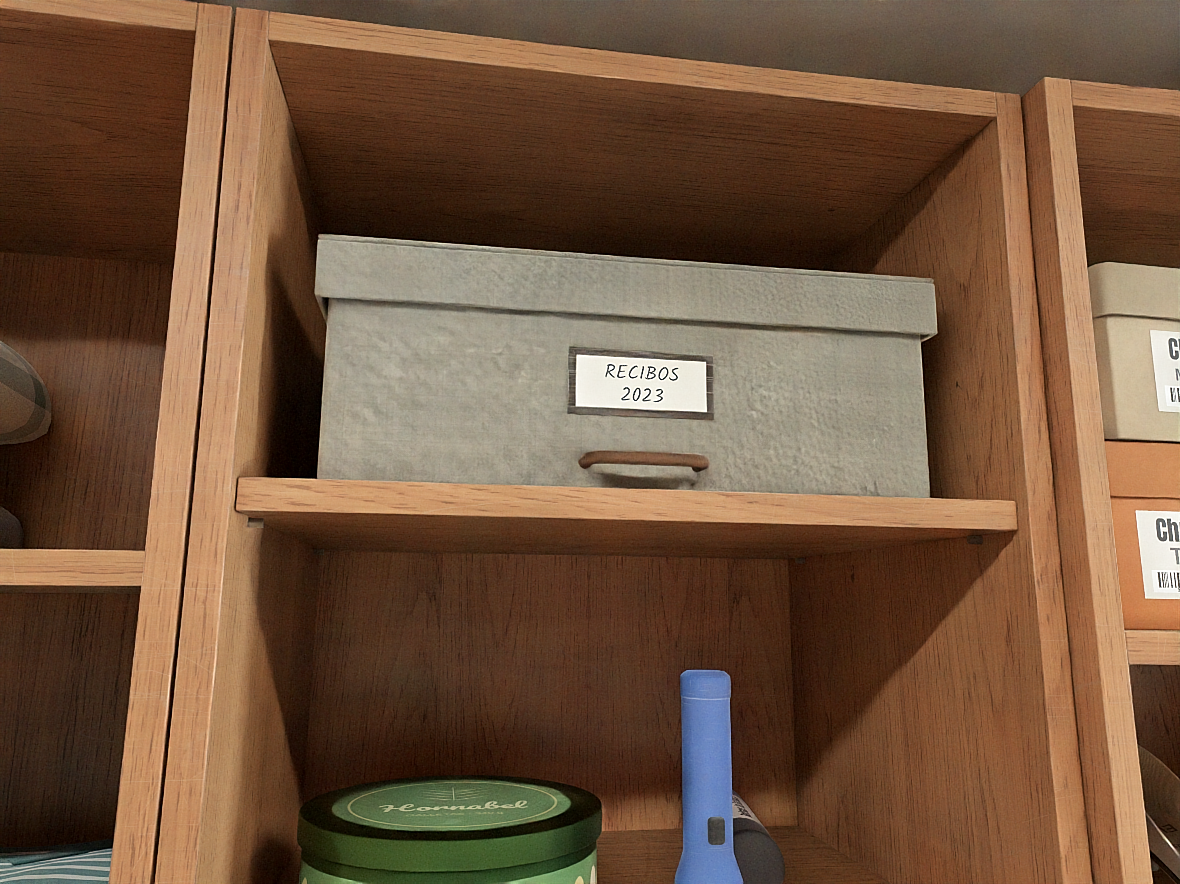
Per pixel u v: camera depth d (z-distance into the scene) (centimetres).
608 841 77.8
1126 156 62.9
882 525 52.5
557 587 84.7
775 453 55.6
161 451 45.7
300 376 66.5
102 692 76.7
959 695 59.4
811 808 81.5
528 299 54.0
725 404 55.7
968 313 60.1
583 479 53.3
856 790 73.1
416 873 50.0
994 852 55.3
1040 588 52.4
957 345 61.2
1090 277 60.0
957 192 62.0
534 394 53.7
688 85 54.7
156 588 44.4
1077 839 50.0
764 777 84.7
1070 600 52.3
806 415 56.4
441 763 80.1
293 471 65.1
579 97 56.0
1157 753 91.7
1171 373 59.1
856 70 81.4
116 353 82.0
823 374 57.1
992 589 56.3
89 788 75.3
